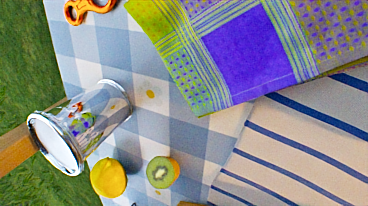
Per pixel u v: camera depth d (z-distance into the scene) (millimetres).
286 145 265
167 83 300
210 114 294
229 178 336
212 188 365
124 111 338
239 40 215
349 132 221
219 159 327
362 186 244
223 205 376
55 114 259
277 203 319
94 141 286
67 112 267
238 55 224
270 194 316
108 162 414
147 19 242
